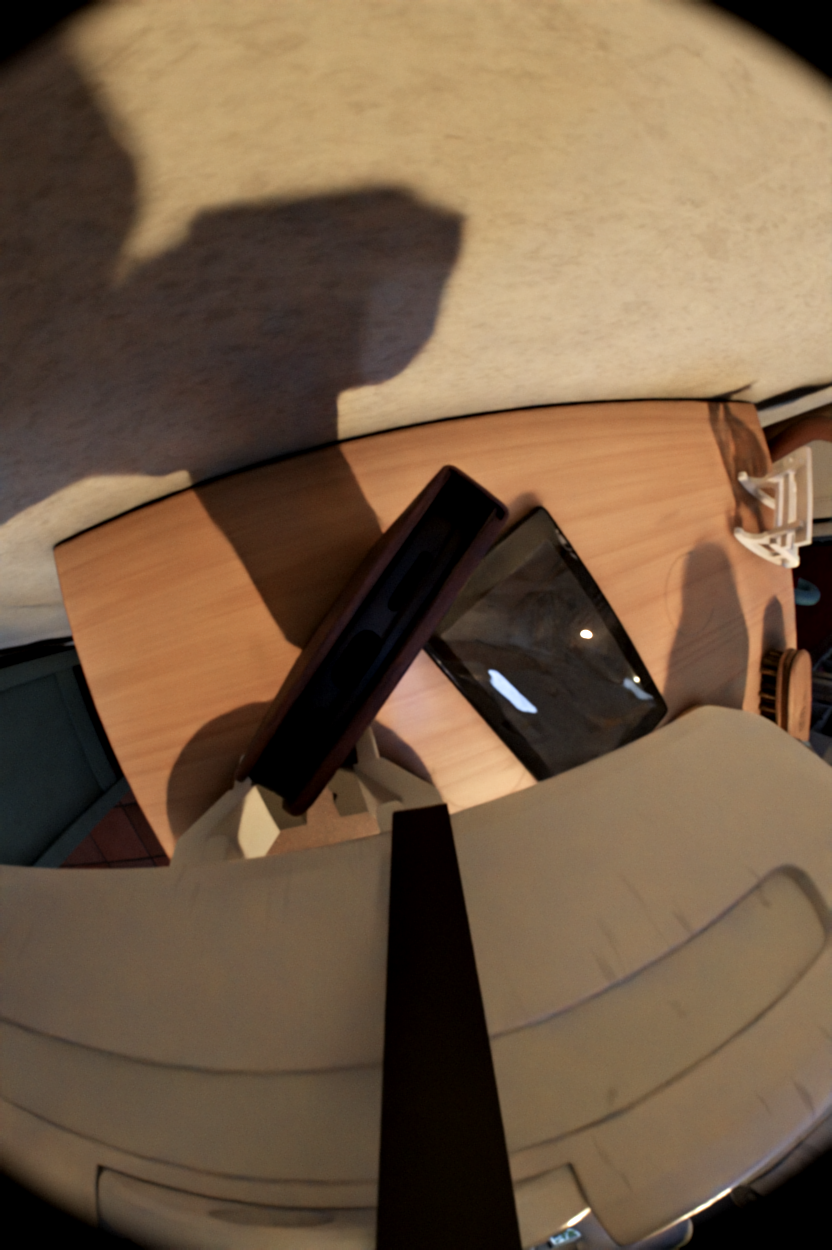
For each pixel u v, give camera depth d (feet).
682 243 0.230
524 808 0.192
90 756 2.518
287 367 0.404
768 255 0.205
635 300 0.361
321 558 0.714
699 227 0.197
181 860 0.213
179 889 0.165
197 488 0.667
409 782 0.266
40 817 1.733
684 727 0.212
